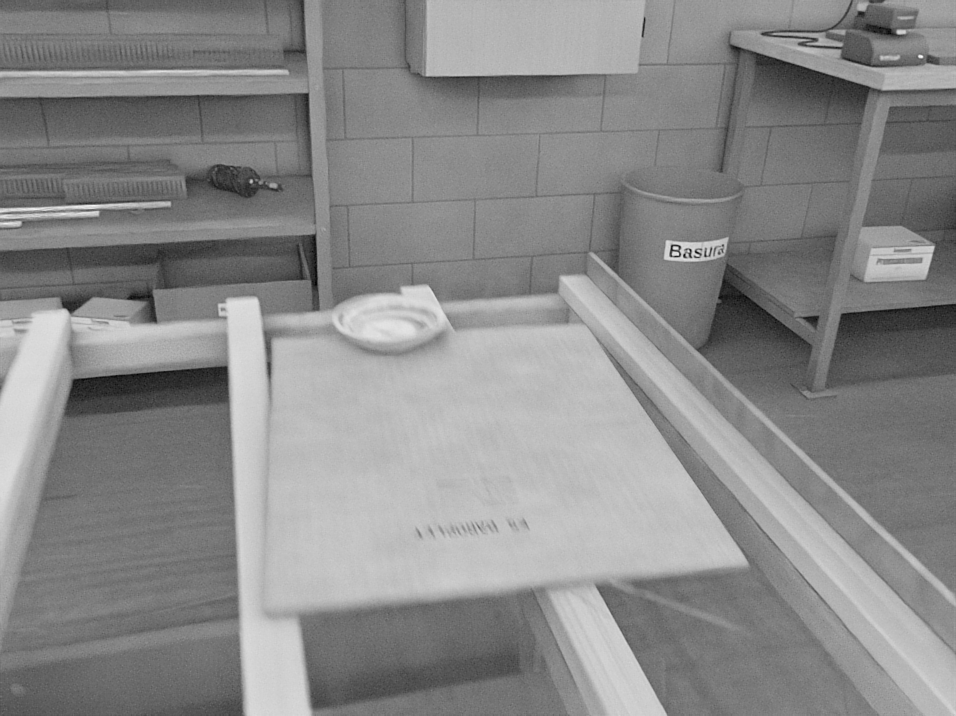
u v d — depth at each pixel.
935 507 2.169
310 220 2.342
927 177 3.282
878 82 2.229
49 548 1.934
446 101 2.723
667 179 2.944
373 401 0.708
